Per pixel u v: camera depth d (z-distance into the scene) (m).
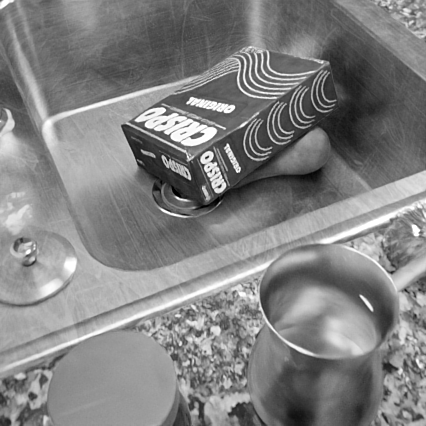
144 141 0.721
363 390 0.346
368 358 0.330
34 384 0.403
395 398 0.390
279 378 0.347
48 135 0.844
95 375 0.301
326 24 0.752
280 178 0.775
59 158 0.811
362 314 0.370
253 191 0.760
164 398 0.291
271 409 0.363
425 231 0.443
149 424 0.283
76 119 0.867
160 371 0.301
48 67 0.825
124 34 0.842
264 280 0.340
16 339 0.424
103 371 0.302
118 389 0.295
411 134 0.662
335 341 0.414
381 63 0.676
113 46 0.846
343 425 0.354
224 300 0.444
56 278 0.450
